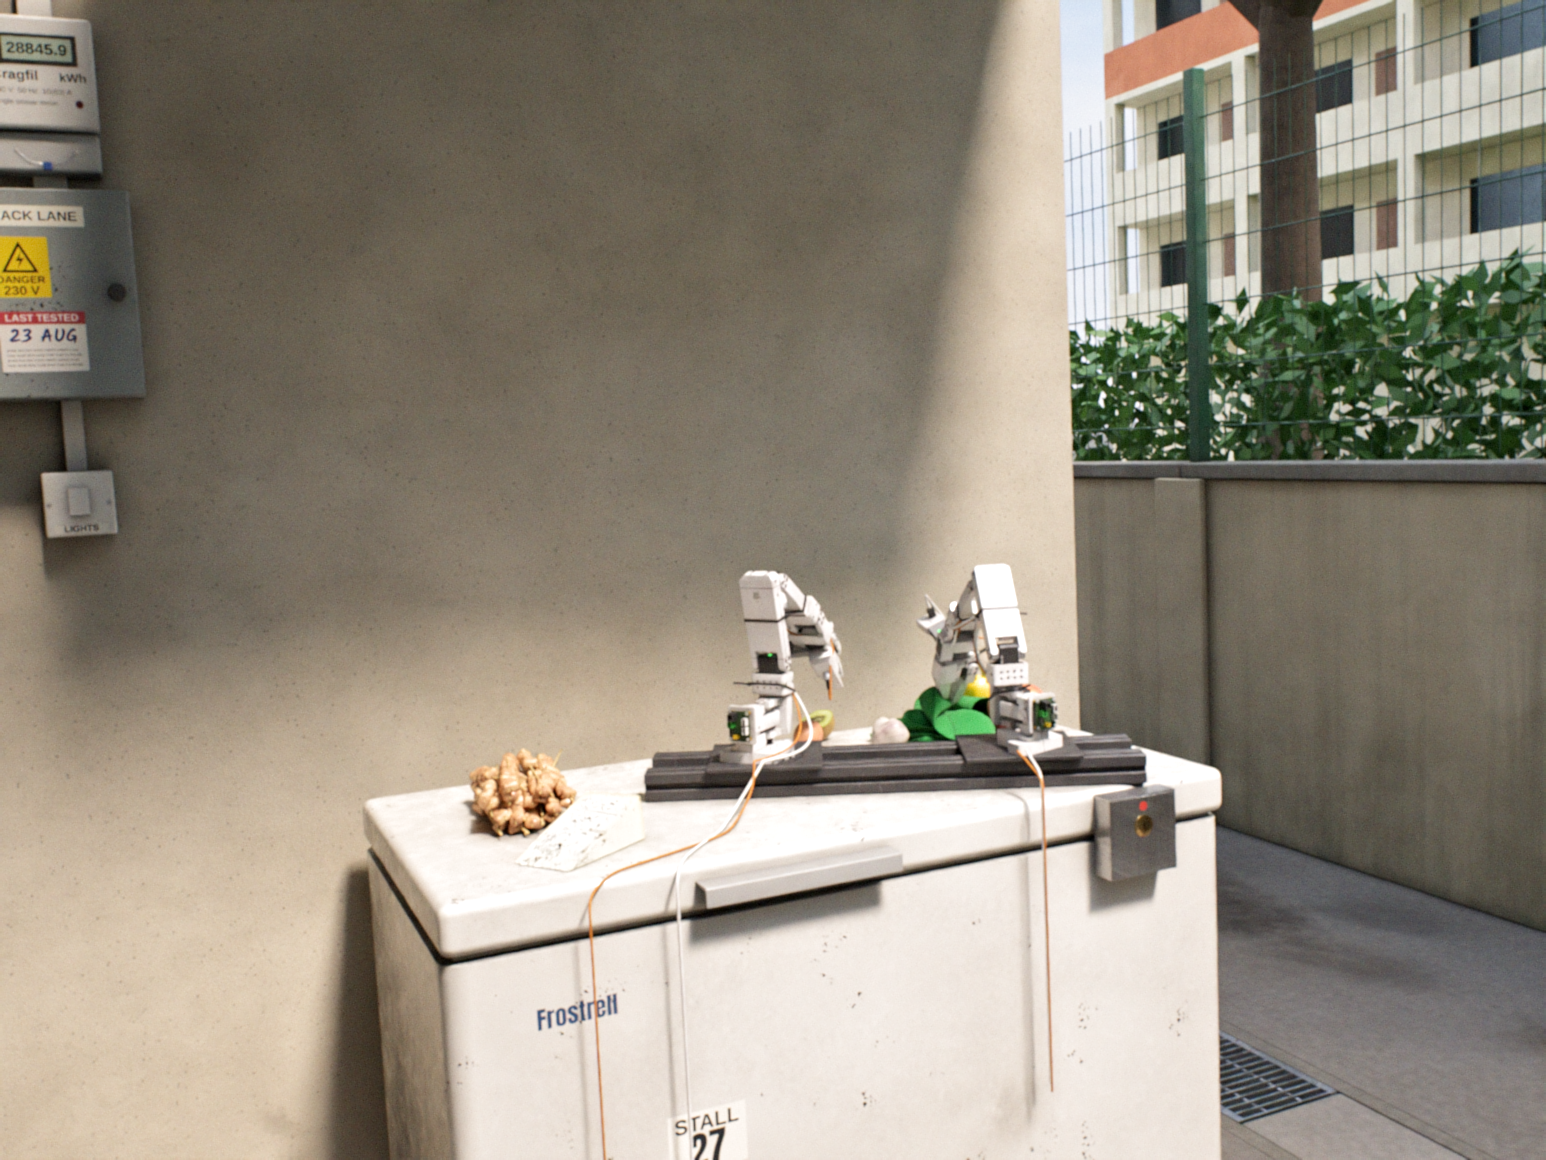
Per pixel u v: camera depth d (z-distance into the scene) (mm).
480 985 1566
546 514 2206
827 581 2418
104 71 1912
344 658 2094
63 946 1962
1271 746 4433
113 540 1955
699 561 2318
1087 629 5248
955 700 2278
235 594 2025
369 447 2089
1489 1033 3047
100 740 1965
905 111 2421
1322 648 4208
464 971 1558
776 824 1807
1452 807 3831
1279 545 4332
